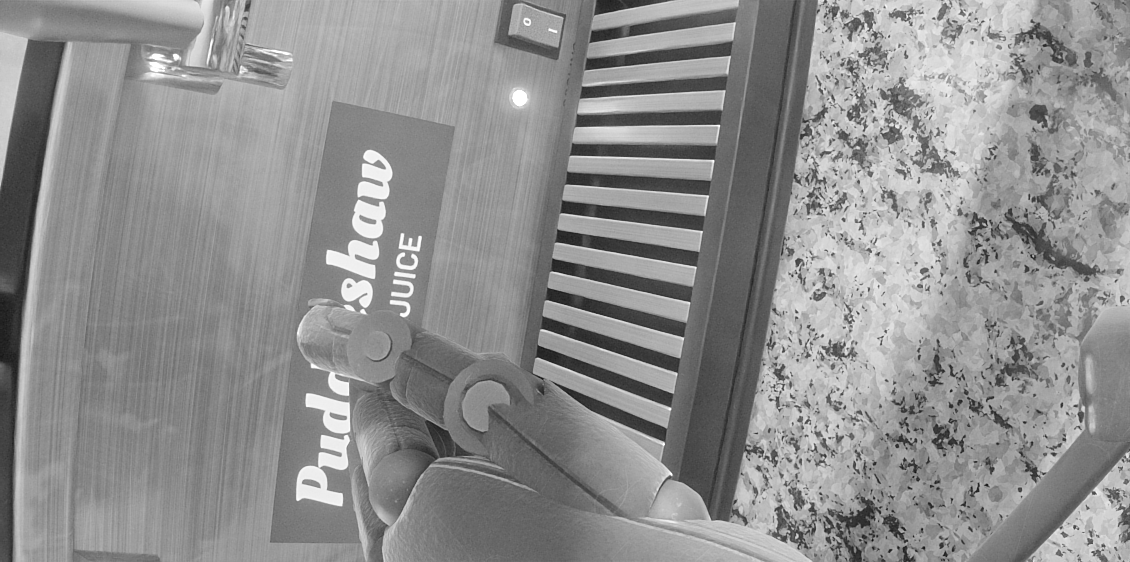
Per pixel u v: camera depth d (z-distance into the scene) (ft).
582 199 1.407
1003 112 0.985
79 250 0.864
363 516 0.760
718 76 1.182
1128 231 0.836
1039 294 0.925
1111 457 0.416
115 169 1.136
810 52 1.179
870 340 1.121
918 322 1.062
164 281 1.191
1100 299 0.859
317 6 1.253
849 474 1.120
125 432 1.183
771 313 1.272
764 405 1.262
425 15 1.341
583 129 1.428
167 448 1.218
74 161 0.849
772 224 1.179
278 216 1.266
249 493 1.290
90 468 1.160
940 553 0.987
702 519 0.631
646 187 1.378
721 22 1.273
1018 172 0.962
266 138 1.242
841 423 1.143
